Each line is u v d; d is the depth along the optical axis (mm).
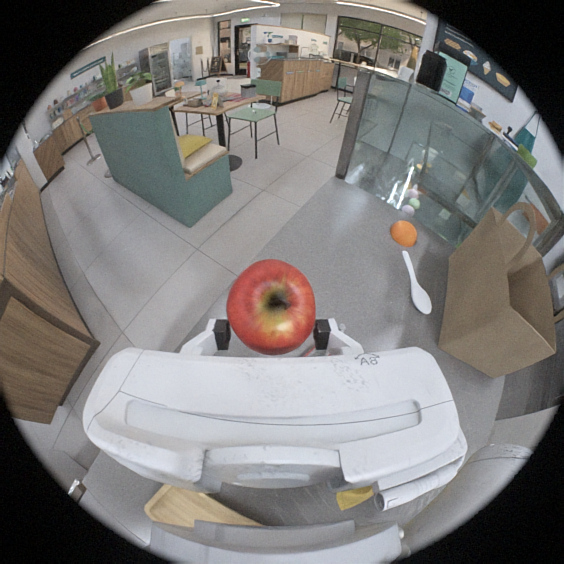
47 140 1690
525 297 310
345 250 472
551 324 188
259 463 56
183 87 4787
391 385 97
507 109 515
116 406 75
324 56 3475
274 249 463
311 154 2290
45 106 1540
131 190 1888
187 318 1301
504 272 232
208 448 69
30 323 548
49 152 1900
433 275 455
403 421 80
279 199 1854
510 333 219
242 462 57
